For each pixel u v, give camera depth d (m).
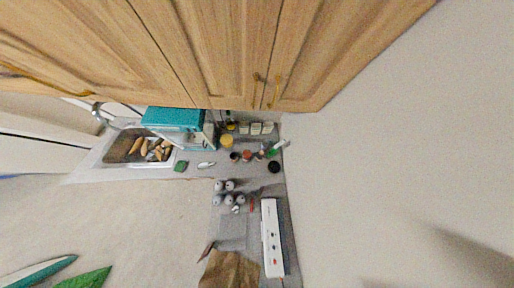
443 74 0.236
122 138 1.007
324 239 0.499
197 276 1.305
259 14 0.232
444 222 0.235
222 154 0.974
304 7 0.228
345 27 0.259
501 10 0.212
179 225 1.463
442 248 0.241
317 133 0.535
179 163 0.885
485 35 0.216
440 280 0.250
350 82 0.386
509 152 0.195
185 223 1.474
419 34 0.268
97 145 0.937
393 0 0.241
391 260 0.302
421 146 0.248
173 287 1.274
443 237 0.238
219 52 0.289
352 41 0.286
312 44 0.282
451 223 0.230
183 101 0.446
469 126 0.214
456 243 0.229
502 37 0.207
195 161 0.931
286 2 0.221
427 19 0.263
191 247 1.388
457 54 0.229
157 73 0.343
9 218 1.480
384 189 0.298
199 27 0.250
